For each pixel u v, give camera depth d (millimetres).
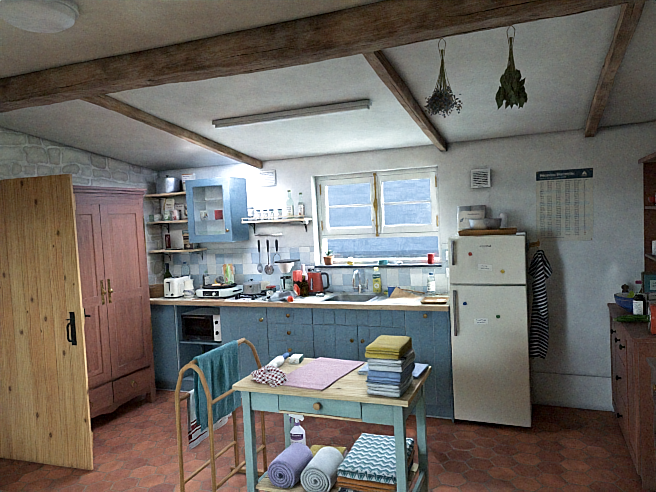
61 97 2965
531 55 2700
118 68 2680
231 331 4690
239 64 2435
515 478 3145
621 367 3464
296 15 2253
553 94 3269
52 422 3597
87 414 3485
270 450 3665
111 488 3272
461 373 3904
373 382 2426
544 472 3203
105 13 2152
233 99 3344
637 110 3598
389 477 2473
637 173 3912
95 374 4164
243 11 2185
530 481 3105
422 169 4618
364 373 2755
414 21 2100
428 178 4616
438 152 4446
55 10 1972
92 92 2886
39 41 2445
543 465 3287
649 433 2963
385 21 2147
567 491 2987
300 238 5002
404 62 2773
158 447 3818
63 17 2019
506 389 3790
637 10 2140
